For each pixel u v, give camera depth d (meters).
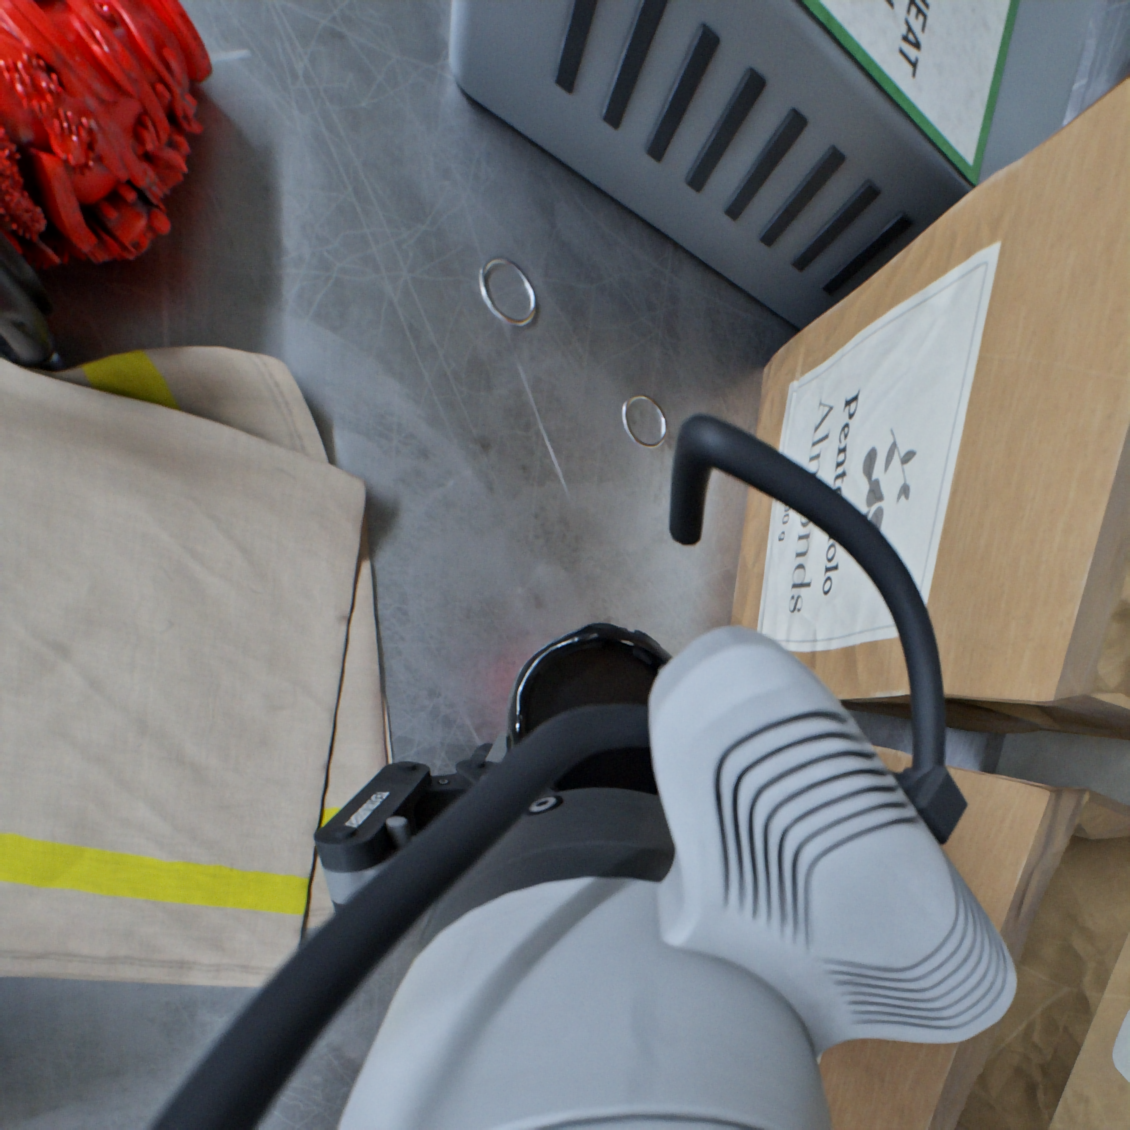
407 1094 0.074
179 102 0.189
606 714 0.085
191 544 0.228
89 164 0.174
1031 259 0.177
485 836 0.070
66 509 0.210
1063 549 0.169
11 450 0.198
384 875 0.062
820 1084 0.102
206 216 0.210
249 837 0.264
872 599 0.235
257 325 0.224
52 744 0.225
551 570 0.295
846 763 0.087
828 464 0.258
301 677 0.257
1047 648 0.174
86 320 0.205
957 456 0.202
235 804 0.258
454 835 0.067
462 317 0.251
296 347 0.230
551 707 0.227
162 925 0.258
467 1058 0.074
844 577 0.253
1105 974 0.241
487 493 0.273
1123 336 0.155
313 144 0.217
